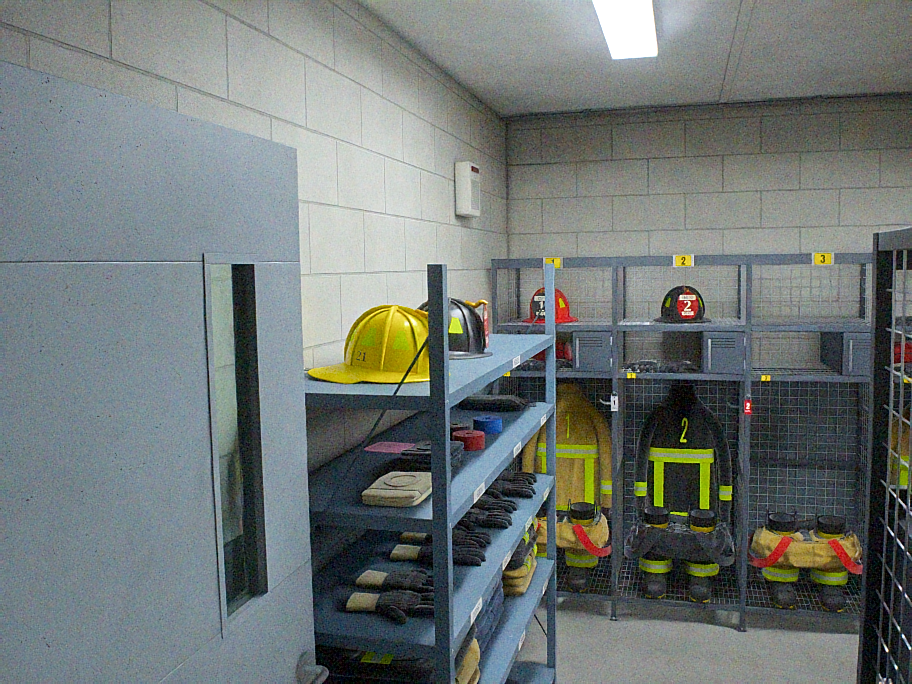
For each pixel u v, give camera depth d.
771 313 4.418
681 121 4.466
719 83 3.814
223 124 1.822
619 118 4.558
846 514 3.986
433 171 3.372
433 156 3.371
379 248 2.776
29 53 1.262
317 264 2.305
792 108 4.299
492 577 2.242
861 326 3.713
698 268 4.507
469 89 3.892
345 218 2.494
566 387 4.651
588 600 4.413
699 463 4.433
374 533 2.632
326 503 1.944
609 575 4.455
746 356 3.867
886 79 3.717
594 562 4.319
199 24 1.723
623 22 2.611
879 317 1.035
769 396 4.457
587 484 4.608
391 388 1.906
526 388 4.838
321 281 2.331
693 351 4.552
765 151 4.357
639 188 4.560
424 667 1.949
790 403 4.429
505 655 2.522
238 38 1.878
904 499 1.047
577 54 3.265
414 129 3.130
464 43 3.078
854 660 3.626
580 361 4.096
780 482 4.477
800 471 4.442
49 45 1.304
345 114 2.488
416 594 2.061
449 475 1.808
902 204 4.187
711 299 4.501
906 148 4.158
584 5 2.637
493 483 3.072
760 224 4.396
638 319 4.451
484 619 2.546
